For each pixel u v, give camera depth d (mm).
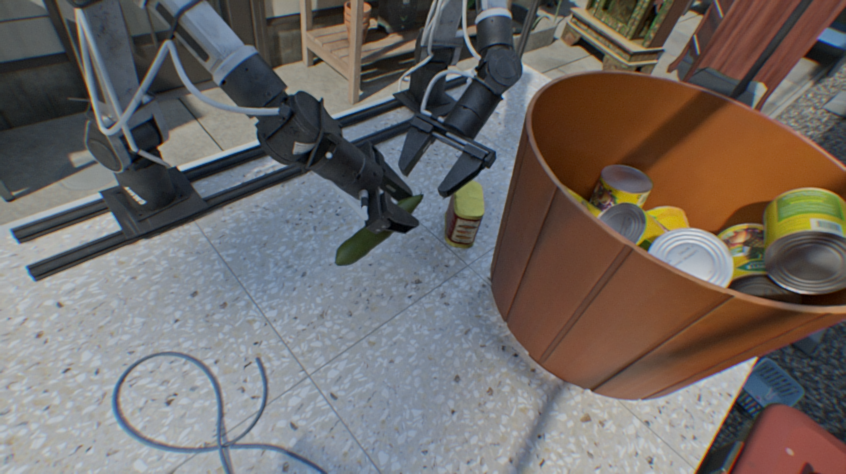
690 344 420
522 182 490
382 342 648
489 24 683
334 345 634
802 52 2601
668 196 703
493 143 1044
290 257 730
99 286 645
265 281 692
